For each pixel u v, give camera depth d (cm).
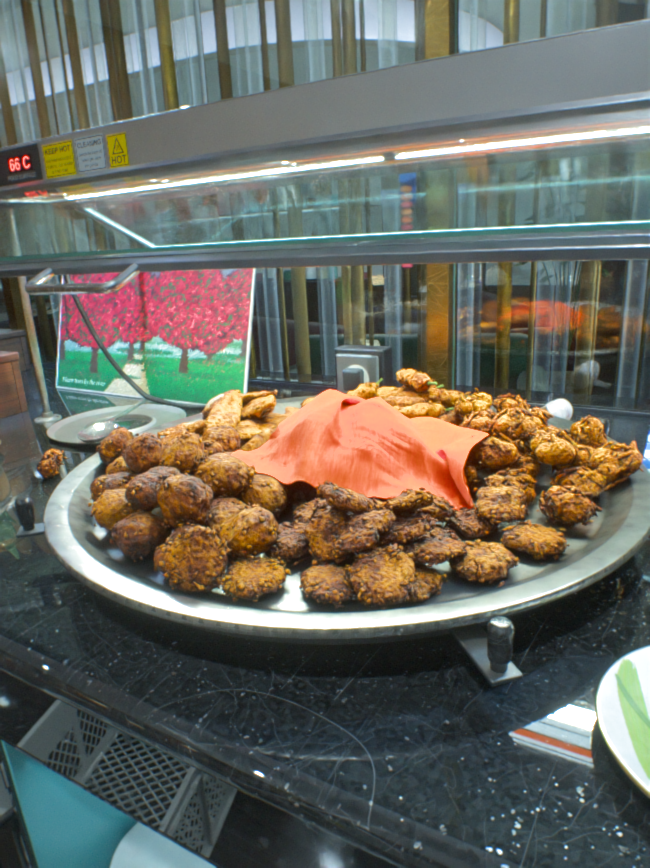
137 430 104.1
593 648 44.9
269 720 39.8
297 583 47.4
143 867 75.4
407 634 39.3
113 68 160.6
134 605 43.2
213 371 117.4
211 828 47.3
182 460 56.7
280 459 63.8
